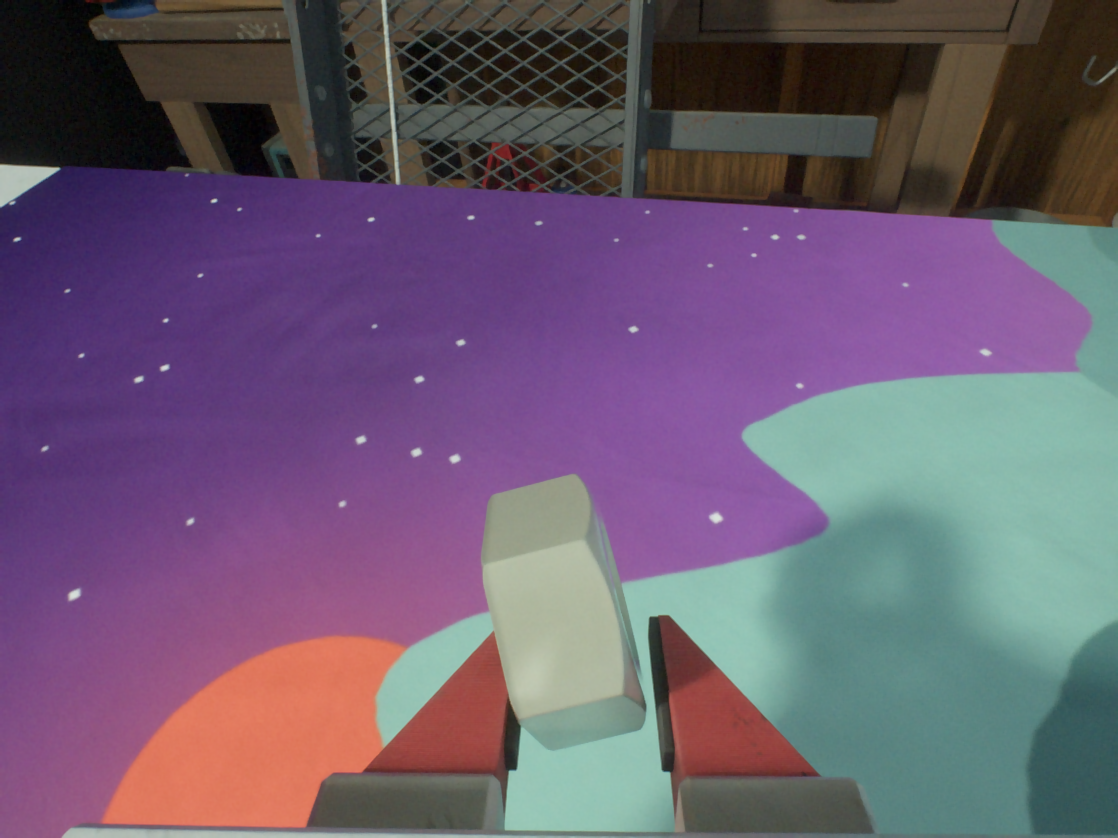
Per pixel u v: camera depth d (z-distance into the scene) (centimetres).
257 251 41.9
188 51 146.6
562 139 99.4
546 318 34.9
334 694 22.2
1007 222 37.3
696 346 32.4
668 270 36.8
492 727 11.8
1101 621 21.6
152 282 40.5
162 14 143.8
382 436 30.1
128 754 21.4
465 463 28.6
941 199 122.9
